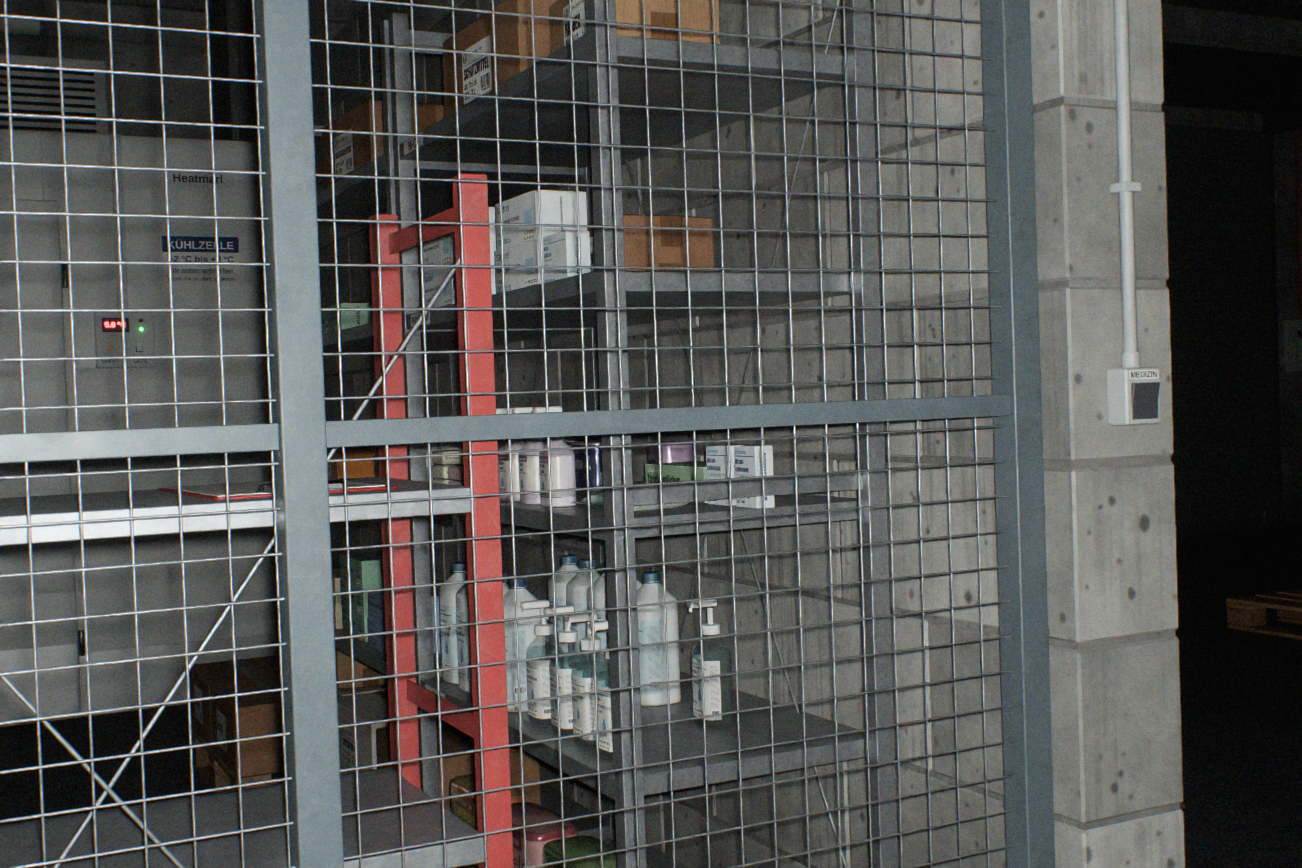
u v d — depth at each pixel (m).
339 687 4.211
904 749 2.439
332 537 5.889
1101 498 2.075
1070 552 2.062
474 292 1.795
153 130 7.491
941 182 2.287
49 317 5.504
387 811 1.937
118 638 5.698
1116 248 2.085
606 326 2.158
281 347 1.569
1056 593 2.092
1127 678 2.099
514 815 2.773
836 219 2.553
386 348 2.139
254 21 1.579
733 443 2.915
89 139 5.641
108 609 5.681
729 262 2.898
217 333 5.863
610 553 2.179
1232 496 10.908
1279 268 11.246
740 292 2.319
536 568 3.901
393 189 3.117
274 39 1.564
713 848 3.065
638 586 2.830
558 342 3.699
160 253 5.762
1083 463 2.064
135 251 5.720
